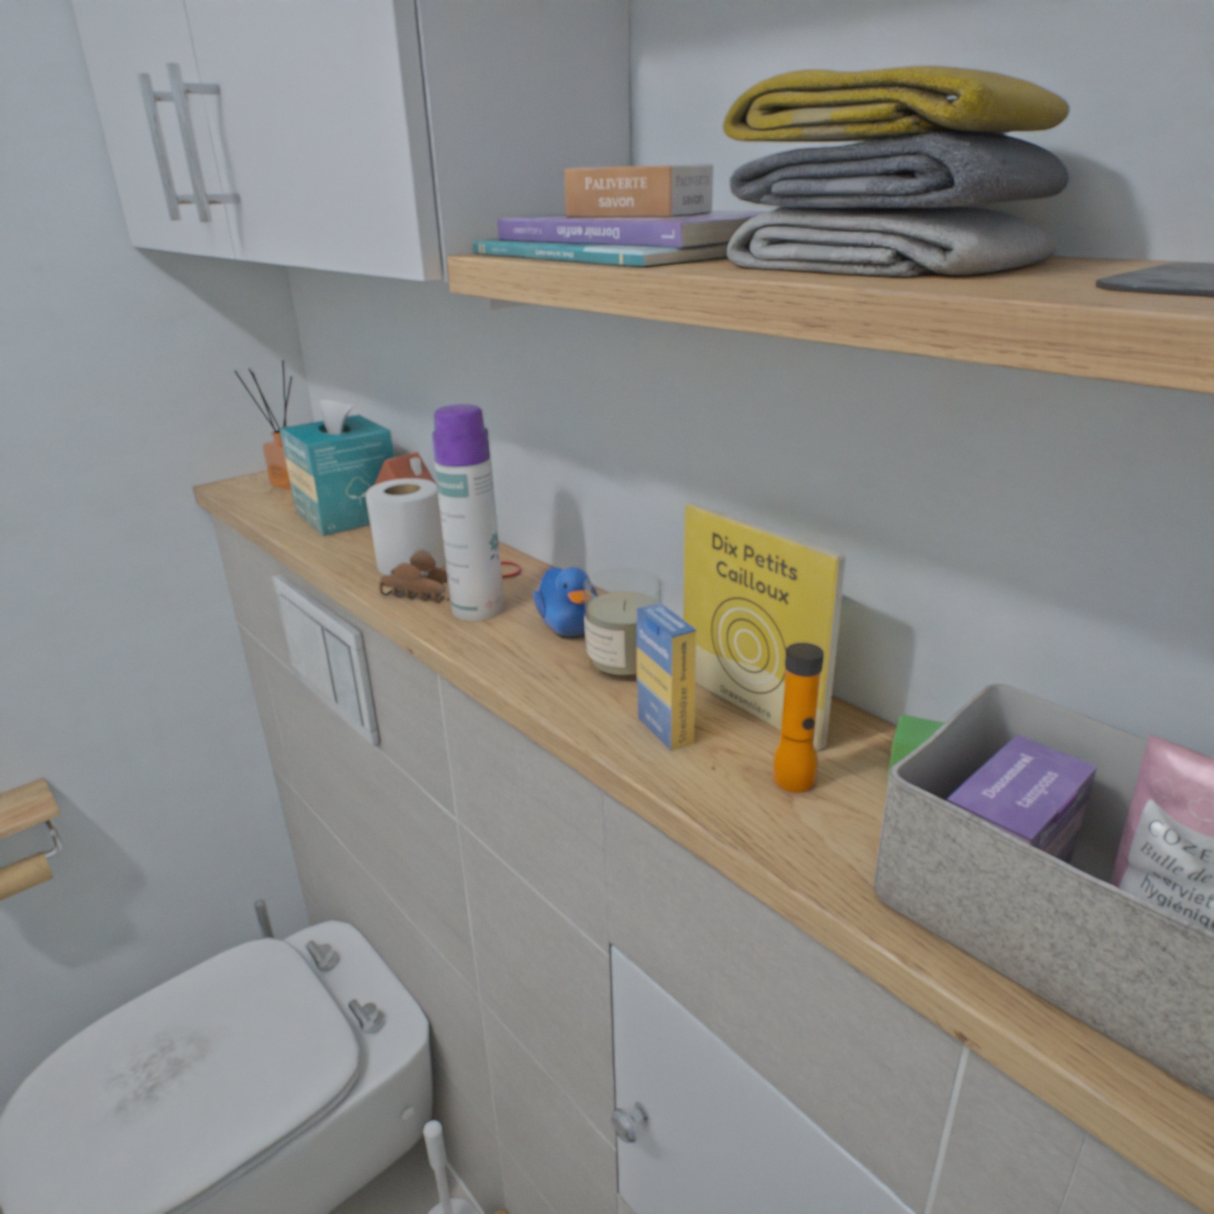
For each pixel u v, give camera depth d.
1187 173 0.470
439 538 1.042
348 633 1.064
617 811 0.740
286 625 1.238
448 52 0.629
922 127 0.427
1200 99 0.456
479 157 0.670
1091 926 0.446
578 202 0.629
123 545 1.343
